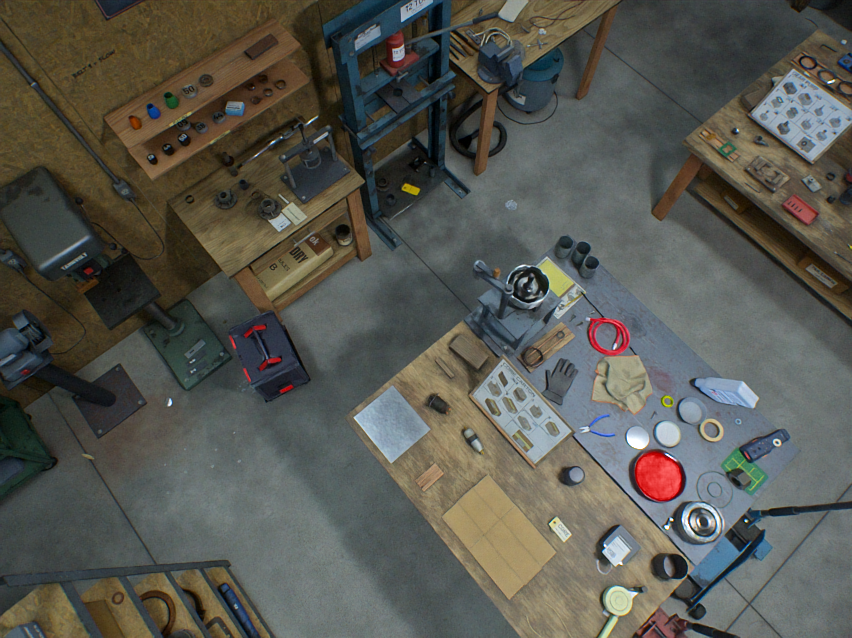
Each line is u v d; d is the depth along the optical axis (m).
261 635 3.081
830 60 3.597
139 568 2.292
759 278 3.992
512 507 2.617
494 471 2.678
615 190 4.253
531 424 2.612
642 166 4.331
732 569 3.185
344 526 3.395
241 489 3.470
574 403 2.797
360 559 3.329
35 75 2.237
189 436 3.586
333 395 3.683
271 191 3.212
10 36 2.082
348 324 3.861
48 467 3.465
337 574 3.300
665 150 4.385
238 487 3.475
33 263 2.295
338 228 3.844
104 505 3.435
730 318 3.883
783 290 3.959
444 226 4.138
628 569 2.526
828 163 3.313
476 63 3.529
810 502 3.450
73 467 3.515
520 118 4.493
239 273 3.110
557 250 3.044
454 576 3.298
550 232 4.122
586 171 4.314
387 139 4.206
